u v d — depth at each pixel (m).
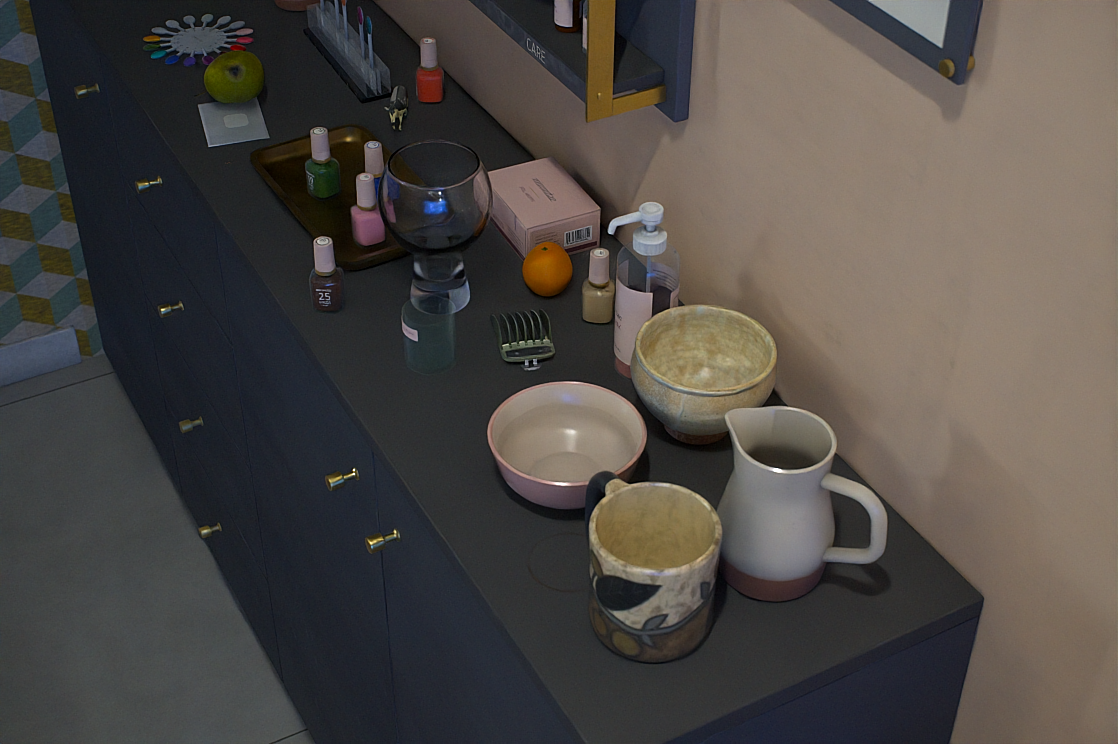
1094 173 1.041
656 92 1.461
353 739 1.909
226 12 2.068
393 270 1.627
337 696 1.917
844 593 1.286
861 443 1.384
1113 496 1.118
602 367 1.508
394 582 1.527
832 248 1.333
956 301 1.208
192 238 1.866
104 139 2.173
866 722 1.304
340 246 1.653
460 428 1.439
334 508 1.649
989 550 1.266
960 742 1.387
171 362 2.231
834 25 1.239
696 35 1.422
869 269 1.295
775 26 1.310
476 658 1.364
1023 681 1.278
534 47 1.490
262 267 1.630
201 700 2.296
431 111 1.875
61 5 2.157
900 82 1.189
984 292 1.176
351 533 1.618
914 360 1.278
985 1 1.083
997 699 1.318
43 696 2.300
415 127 1.847
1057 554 1.192
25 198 2.667
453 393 1.477
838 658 1.234
